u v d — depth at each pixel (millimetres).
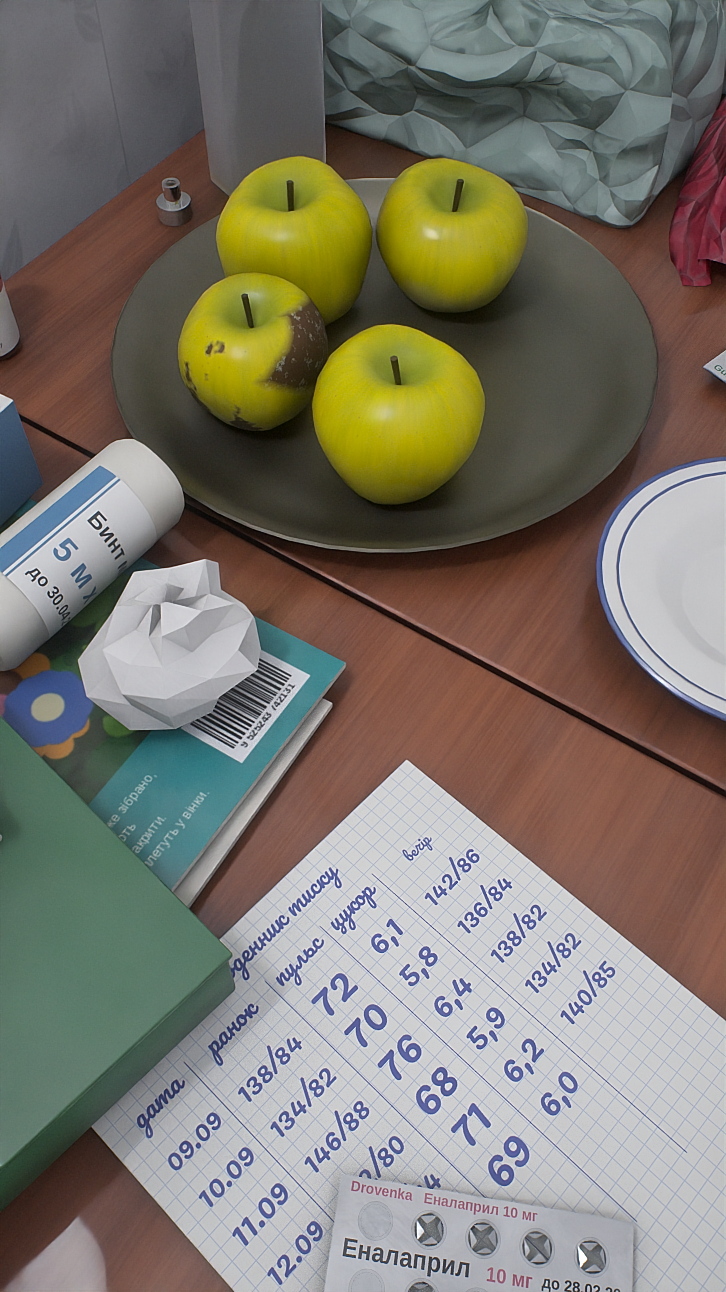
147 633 395
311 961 381
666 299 581
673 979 378
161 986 333
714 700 422
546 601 472
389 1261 325
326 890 395
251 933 386
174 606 390
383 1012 371
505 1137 350
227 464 512
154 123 676
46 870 354
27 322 570
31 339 563
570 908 392
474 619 467
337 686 448
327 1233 335
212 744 419
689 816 417
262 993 375
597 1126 352
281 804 419
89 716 428
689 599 465
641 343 537
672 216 621
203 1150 348
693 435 527
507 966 380
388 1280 323
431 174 535
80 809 367
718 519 480
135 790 409
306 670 437
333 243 516
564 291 575
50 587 421
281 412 499
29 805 368
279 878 403
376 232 548
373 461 459
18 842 360
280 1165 345
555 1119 353
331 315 544
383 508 497
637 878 403
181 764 415
